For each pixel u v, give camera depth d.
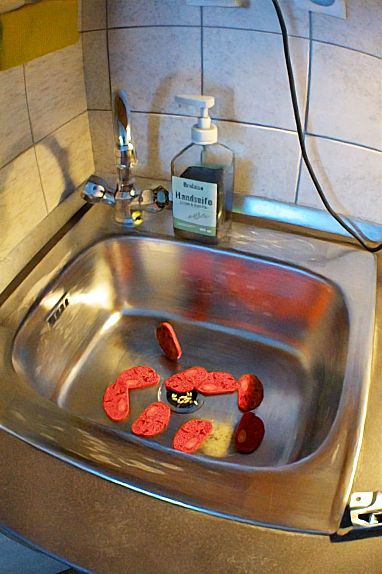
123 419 0.566
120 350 0.657
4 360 0.452
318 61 0.470
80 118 0.634
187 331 0.682
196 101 0.485
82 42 0.557
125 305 0.699
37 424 0.392
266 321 0.643
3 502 0.319
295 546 0.291
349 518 0.306
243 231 0.624
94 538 0.303
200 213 0.565
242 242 0.604
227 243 0.603
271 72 0.508
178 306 0.689
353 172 0.563
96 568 0.275
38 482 0.343
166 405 0.577
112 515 0.323
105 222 0.648
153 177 0.696
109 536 0.306
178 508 0.331
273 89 0.525
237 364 0.636
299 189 0.616
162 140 0.642
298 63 0.484
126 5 0.490
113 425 0.558
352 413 0.395
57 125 0.581
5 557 0.610
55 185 0.624
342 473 0.344
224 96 0.558
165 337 0.629
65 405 0.574
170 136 0.632
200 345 0.664
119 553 0.292
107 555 0.289
